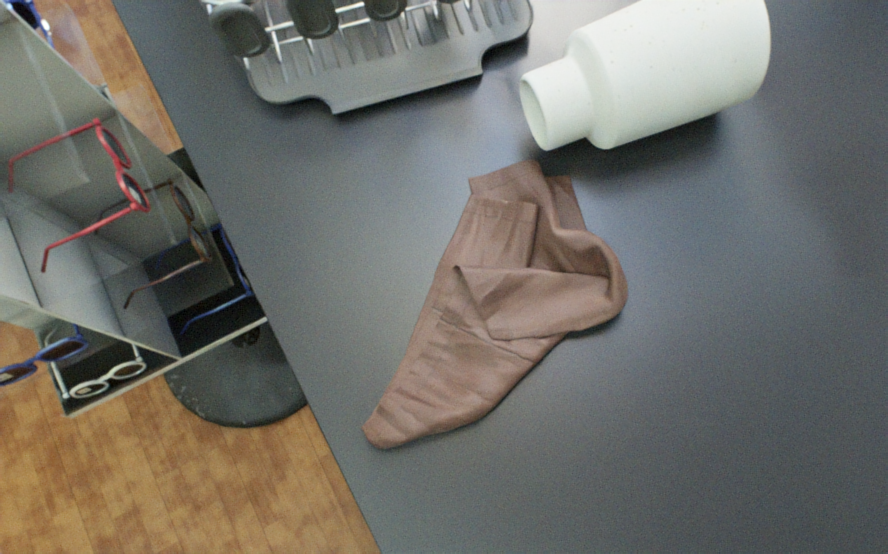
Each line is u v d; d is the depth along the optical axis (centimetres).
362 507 48.9
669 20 46.1
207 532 136.5
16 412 143.4
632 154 55.9
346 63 56.7
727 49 46.5
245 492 138.4
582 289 51.4
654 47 46.0
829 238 53.8
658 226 54.2
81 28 168.1
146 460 140.4
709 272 53.2
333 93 56.2
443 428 48.8
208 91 58.1
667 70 46.5
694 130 56.4
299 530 136.3
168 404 143.4
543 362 51.5
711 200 54.8
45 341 91.3
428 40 57.2
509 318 50.8
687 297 52.7
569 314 50.9
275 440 141.1
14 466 140.5
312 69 56.5
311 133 56.9
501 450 49.8
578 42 47.9
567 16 59.5
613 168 55.6
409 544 48.2
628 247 53.8
